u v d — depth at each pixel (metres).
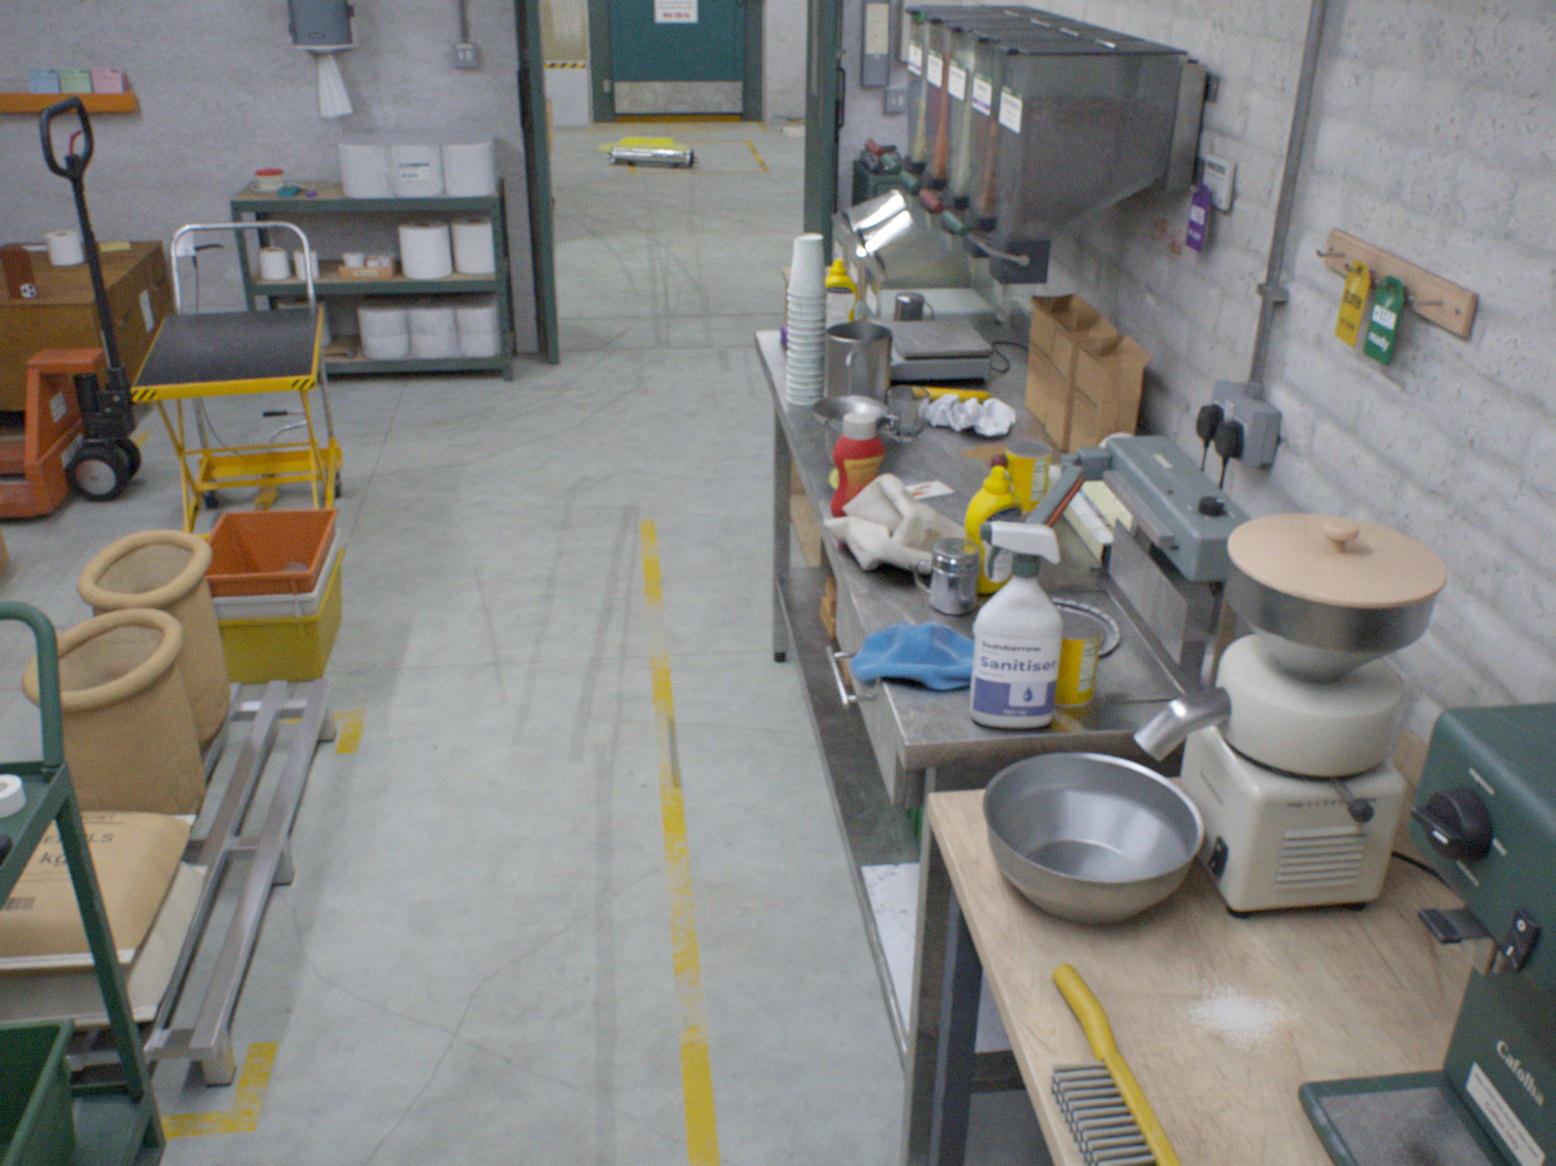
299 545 3.775
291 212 5.707
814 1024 2.516
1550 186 1.474
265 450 5.008
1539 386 1.499
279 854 2.765
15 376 4.879
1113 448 2.003
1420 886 1.562
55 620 3.848
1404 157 1.742
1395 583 1.346
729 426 5.283
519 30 5.763
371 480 4.769
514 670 3.632
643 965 2.648
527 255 5.900
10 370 4.870
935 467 2.564
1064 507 1.888
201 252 5.734
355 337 5.913
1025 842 1.603
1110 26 2.710
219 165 5.594
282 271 5.500
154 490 4.670
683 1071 2.412
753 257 7.677
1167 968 1.439
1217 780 1.505
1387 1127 1.211
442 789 3.153
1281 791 1.429
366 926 2.738
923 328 3.114
